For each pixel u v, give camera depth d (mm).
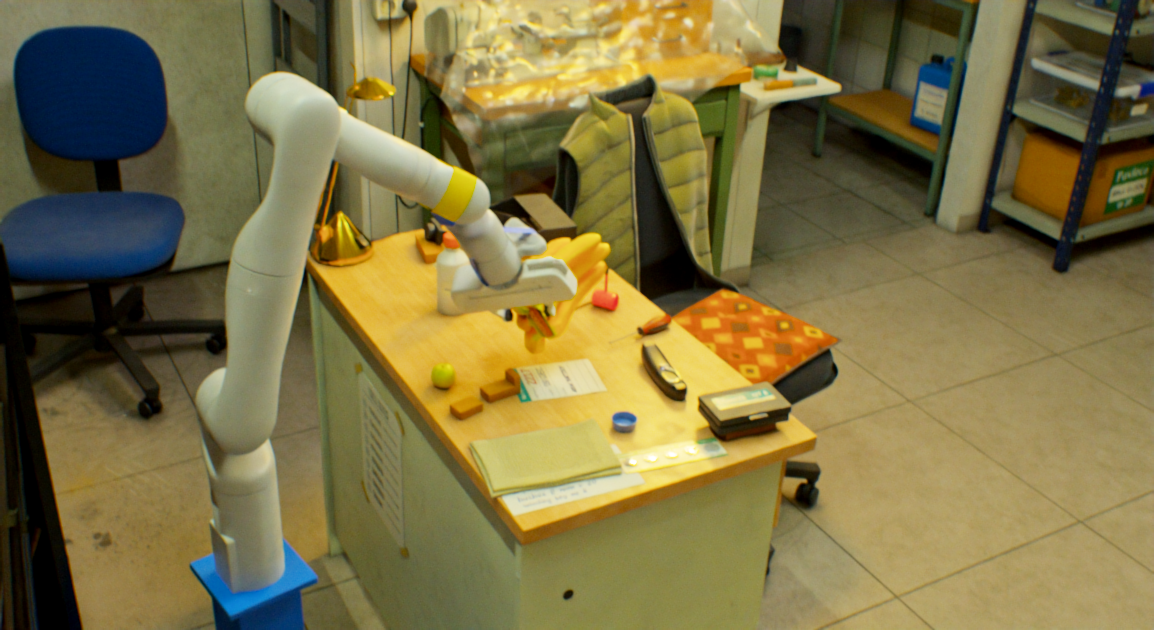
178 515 2845
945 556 2823
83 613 2549
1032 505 3009
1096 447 3246
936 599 2691
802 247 4285
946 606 2673
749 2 3512
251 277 1517
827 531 2887
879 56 5157
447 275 2148
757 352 2608
